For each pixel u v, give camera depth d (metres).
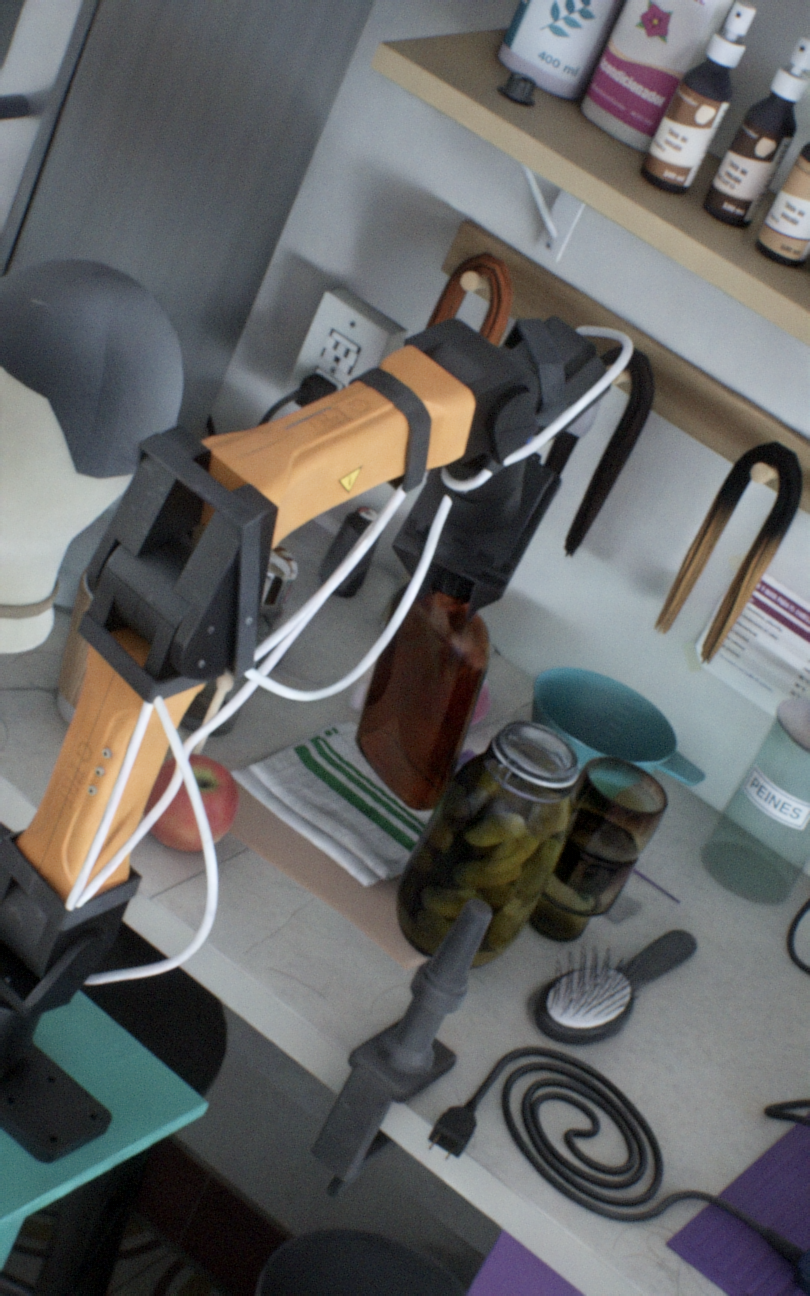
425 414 1.686
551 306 2.314
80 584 2.048
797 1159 1.979
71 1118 1.800
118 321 1.848
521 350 1.803
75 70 1.993
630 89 2.132
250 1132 2.755
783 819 2.212
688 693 2.354
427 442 1.701
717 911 2.224
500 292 2.289
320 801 2.117
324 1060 1.896
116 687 1.664
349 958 1.979
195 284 2.315
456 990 1.842
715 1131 1.975
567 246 2.312
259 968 1.929
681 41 2.100
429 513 1.892
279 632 1.681
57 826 1.725
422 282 2.399
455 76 2.128
